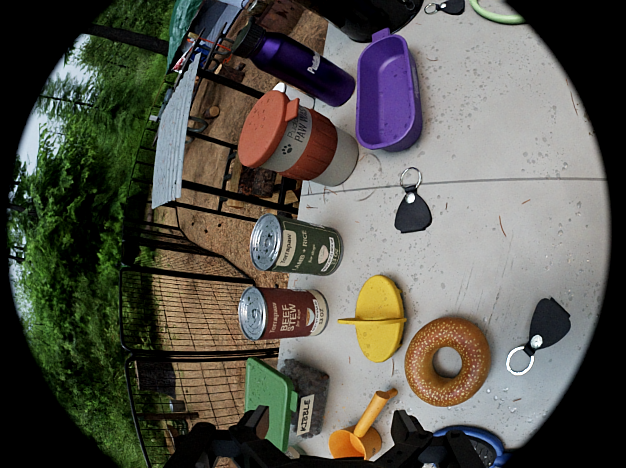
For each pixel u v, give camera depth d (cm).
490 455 15.5
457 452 8.2
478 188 26.1
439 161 30.4
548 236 19.0
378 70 38.9
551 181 19.0
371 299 32.3
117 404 392.1
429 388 23.2
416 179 32.8
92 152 567.0
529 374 17.3
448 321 24.0
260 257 37.3
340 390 36.0
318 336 41.6
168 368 380.1
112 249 597.1
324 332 40.7
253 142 34.7
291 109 30.4
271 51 33.9
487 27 23.7
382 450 27.7
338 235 41.4
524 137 21.5
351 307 37.7
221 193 90.8
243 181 118.2
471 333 21.5
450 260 27.8
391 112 36.6
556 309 16.5
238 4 498.5
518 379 18.1
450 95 29.5
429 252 30.1
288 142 33.1
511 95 22.5
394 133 35.8
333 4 33.2
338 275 40.6
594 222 14.4
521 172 21.9
